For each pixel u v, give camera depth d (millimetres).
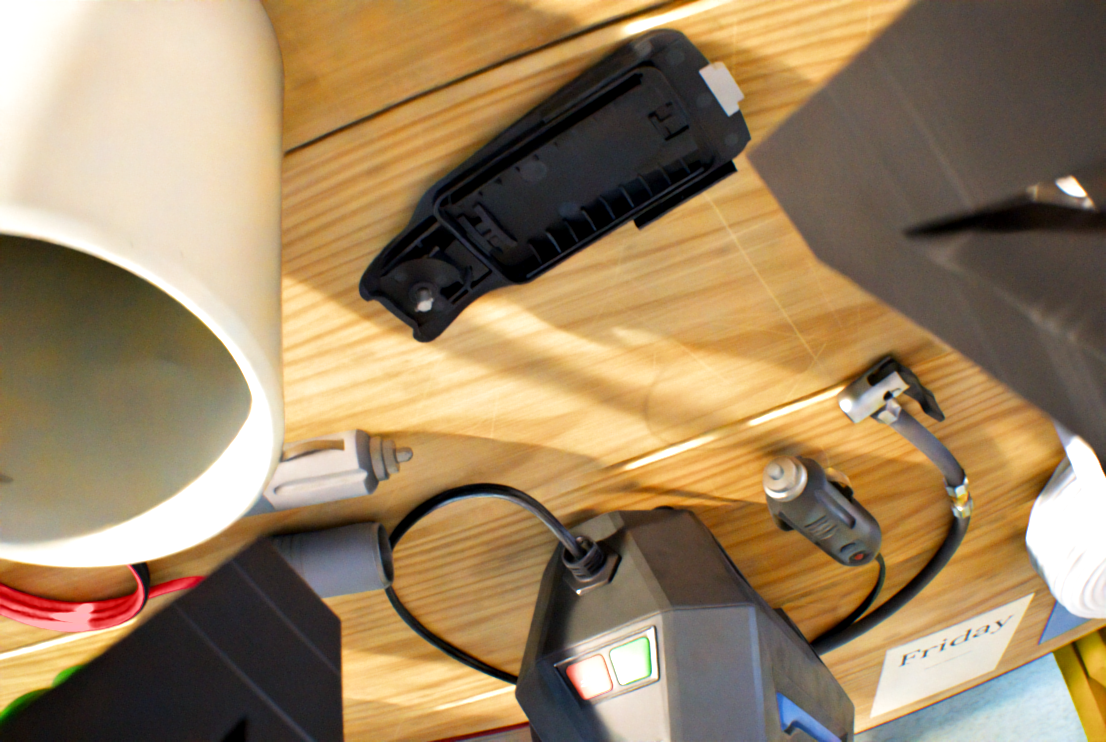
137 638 56
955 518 392
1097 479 237
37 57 116
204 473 151
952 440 352
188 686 57
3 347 165
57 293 182
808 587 427
